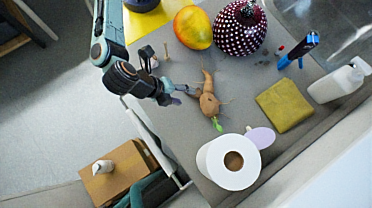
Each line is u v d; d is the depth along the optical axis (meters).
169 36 0.738
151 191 1.355
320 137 0.607
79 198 1.197
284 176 0.527
